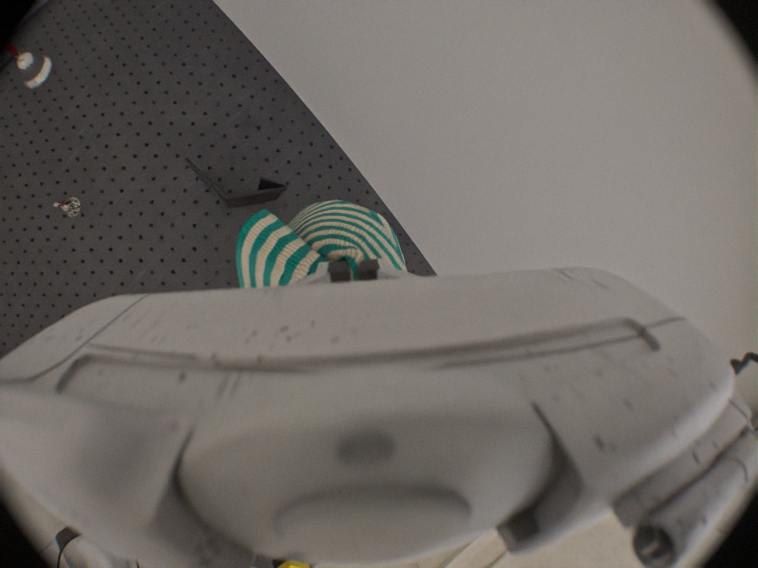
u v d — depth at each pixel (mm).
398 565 1155
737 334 125
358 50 248
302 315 67
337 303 72
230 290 82
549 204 237
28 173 224
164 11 272
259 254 151
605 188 177
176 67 311
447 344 55
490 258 388
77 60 223
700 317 158
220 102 357
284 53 330
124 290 335
